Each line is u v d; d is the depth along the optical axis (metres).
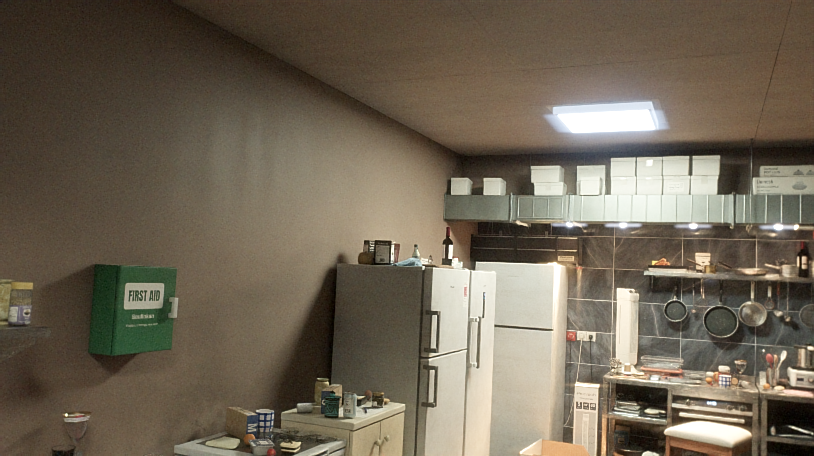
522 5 2.978
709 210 5.476
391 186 5.270
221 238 3.463
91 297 2.745
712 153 5.833
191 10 3.223
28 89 2.479
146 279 2.823
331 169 4.443
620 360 6.319
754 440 5.502
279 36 3.525
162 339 2.911
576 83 4.104
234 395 3.577
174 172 3.155
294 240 4.065
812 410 5.860
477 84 4.227
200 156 3.312
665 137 5.467
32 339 2.165
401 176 5.435
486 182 6.217
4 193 2.402
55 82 2.580
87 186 2.719
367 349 4.311
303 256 4.157
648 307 6.458
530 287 6.229
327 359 4.435
